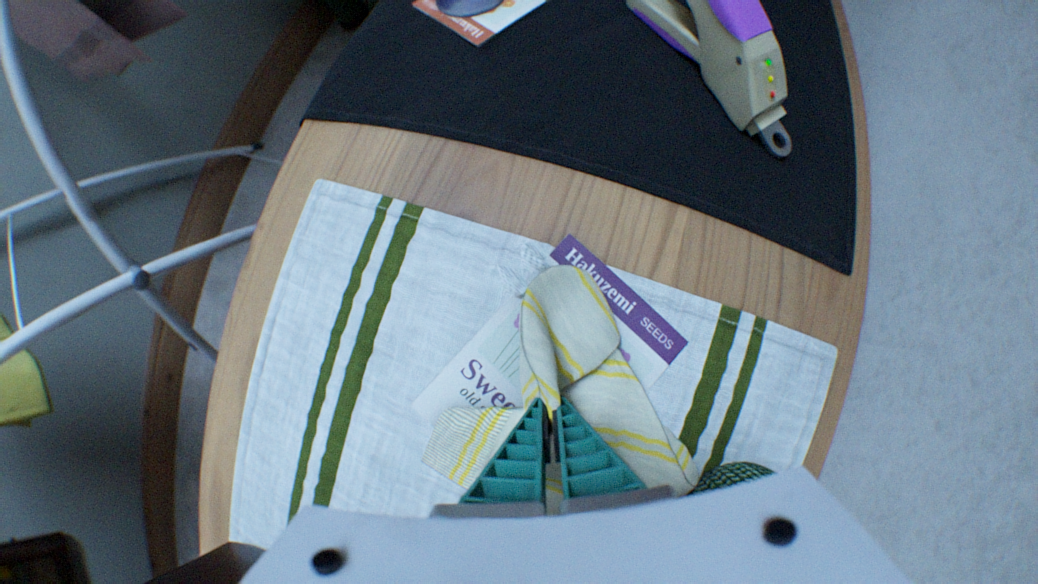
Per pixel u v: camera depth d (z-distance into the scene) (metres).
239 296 0.212
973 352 0.094
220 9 0.531
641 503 0.070
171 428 0.729
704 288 0.181
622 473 0.090
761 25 0.138
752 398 0.168
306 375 0.197
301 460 0.189
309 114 0.223
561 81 0.206
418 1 0.229
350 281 0.202
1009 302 0.071
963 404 0.092
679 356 0.176
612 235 0.191
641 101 0.199
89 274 0.438
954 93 0.110
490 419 0.166
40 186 0.261
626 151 0.195
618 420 0.165
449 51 0.219
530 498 0.090
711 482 0.145
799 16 0.198
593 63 0.206
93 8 0.141
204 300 0.791
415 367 0.190
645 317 0.178
